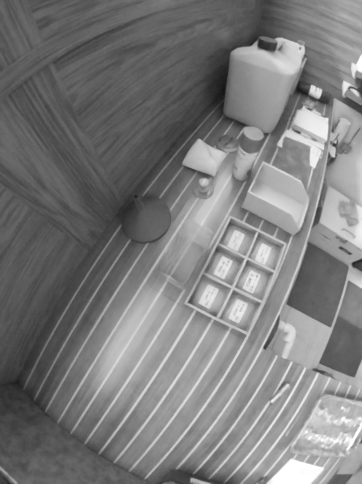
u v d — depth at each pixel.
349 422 0.376
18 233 0.344
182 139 0.787
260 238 0.625
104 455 0.383
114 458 0.381
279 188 0.672
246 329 0.525
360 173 1.278
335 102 0.979
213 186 0.702
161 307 0.565
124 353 0.518
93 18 0.214
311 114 0.867
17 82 0.190
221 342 0.526
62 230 0.472
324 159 0.752
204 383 0.484
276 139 0.787
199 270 0.601
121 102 0.427
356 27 0.488
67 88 0.283
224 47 0.667
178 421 0.441
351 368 1.283
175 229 0.648
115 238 0.642
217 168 0.724
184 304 0.567
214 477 0.353
